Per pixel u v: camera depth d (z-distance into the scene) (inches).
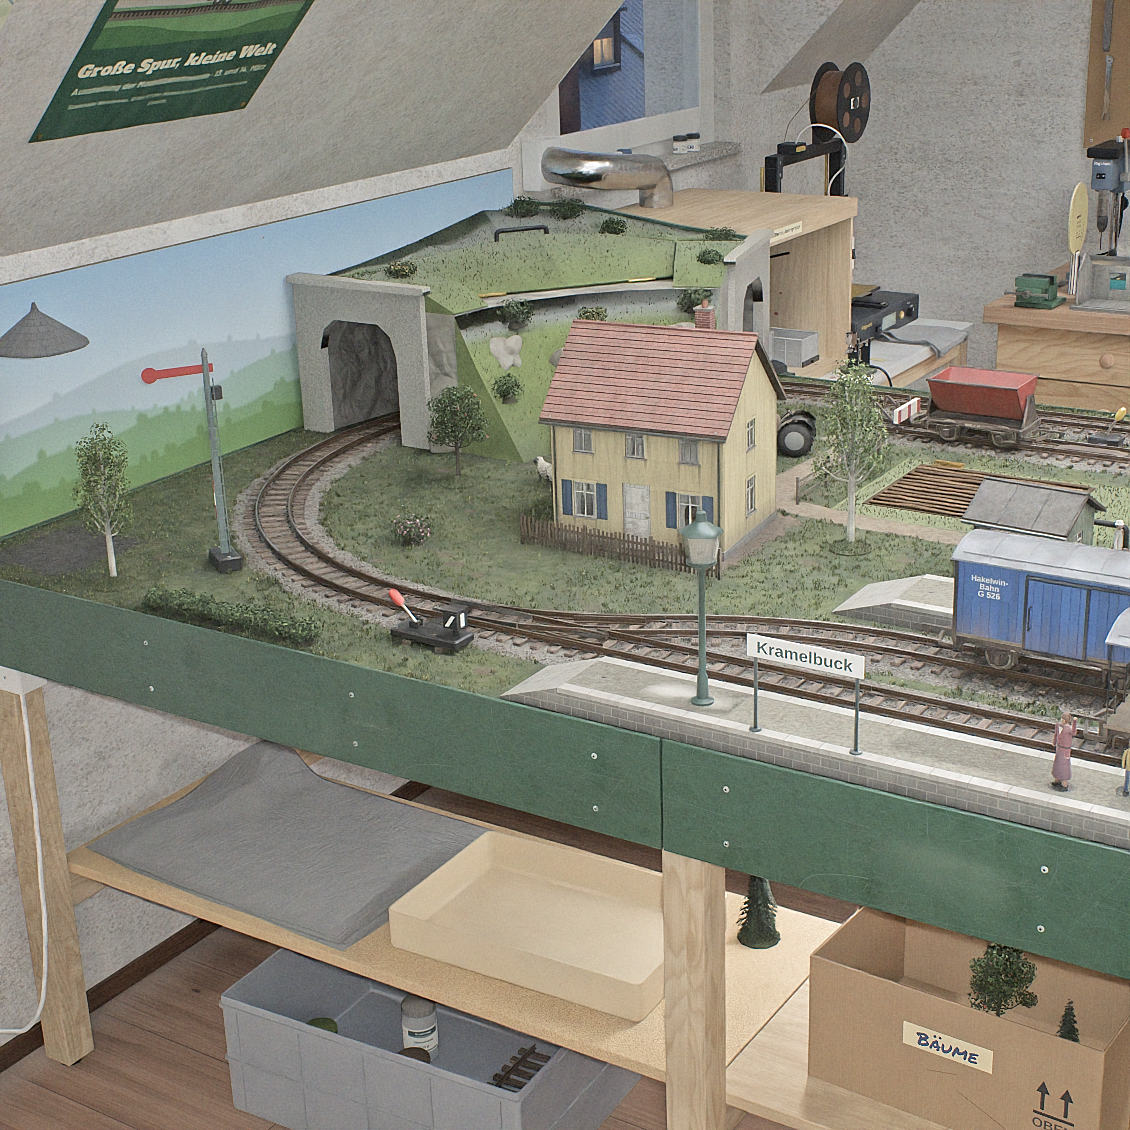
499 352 116.98
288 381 123.84
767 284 132.65
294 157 117.55
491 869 106.20
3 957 111.34
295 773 117.04
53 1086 110.67
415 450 119.21
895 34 189.15
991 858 69.28
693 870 79.72
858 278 199.90
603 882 102.73
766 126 178.44
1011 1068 79.60
